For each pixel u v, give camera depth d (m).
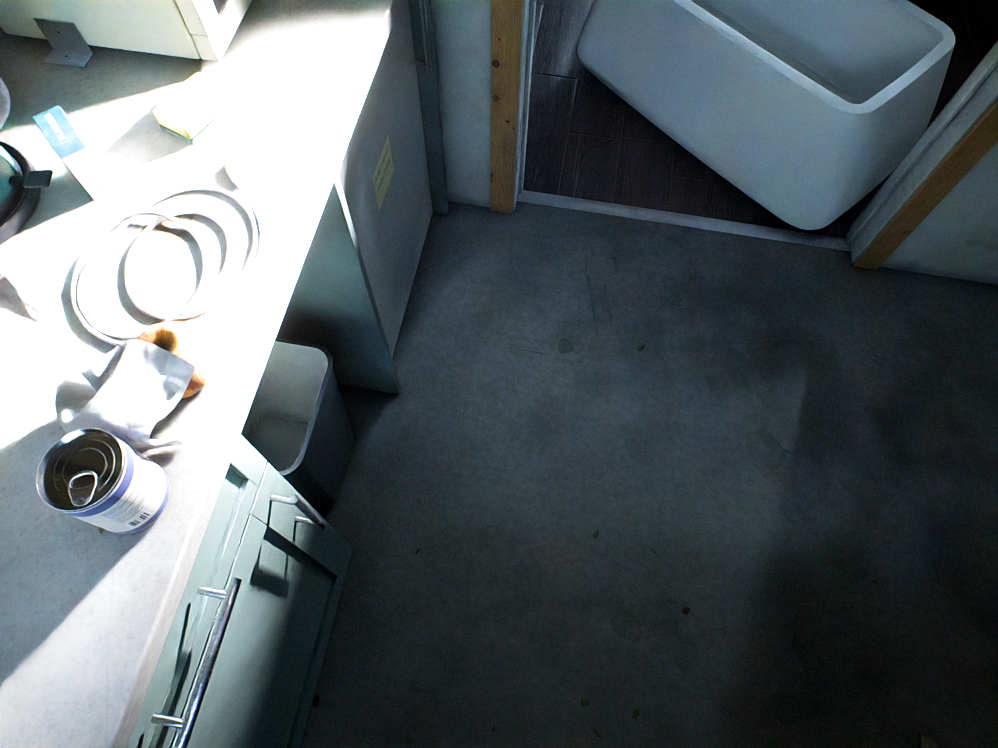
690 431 1.648
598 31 1.994
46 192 0.838
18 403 0.710
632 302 1.812
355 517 1.554
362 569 1.502
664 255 1.880
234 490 0.801
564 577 1.494
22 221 0.809
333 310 1.342
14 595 0.623
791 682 1.398
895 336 1.766
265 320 0.755
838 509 1.561
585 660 1.418
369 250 1.335
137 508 0.614
